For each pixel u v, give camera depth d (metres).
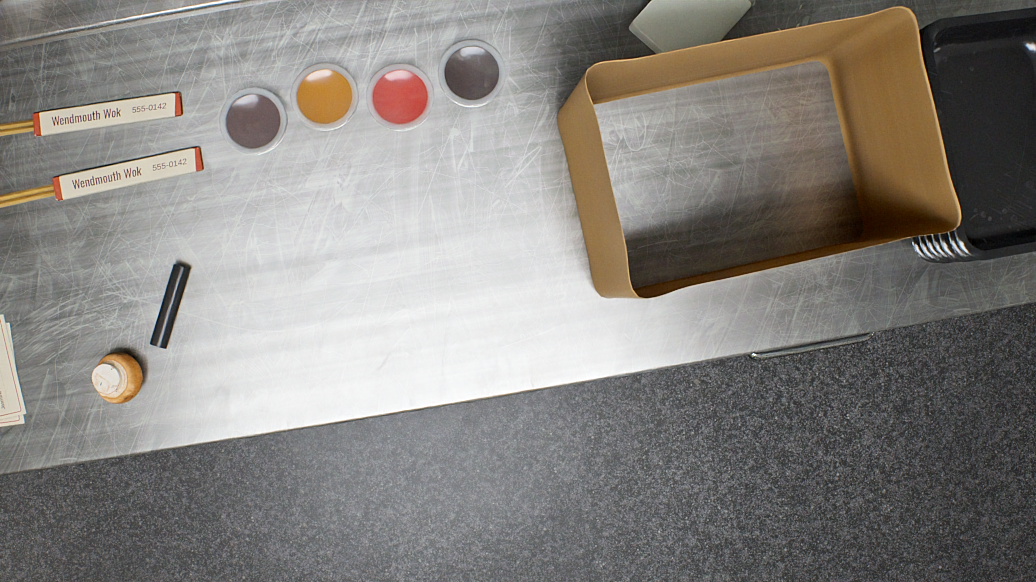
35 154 1.260
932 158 1.093
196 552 2.110
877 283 1.314
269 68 1.277
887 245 1.315
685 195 1.302
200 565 2.110
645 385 2.163
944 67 1.203
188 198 1.270
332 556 2.125
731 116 1.307
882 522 2.187
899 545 2.188
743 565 2.170
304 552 2.122
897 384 2.192
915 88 1.095
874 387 2.189
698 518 2.166
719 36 1.278
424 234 1.285
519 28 1.294
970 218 1.203
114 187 1.259
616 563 2.156
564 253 1.294
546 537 2.149
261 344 1.273
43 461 1.256
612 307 1.296
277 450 2.122
